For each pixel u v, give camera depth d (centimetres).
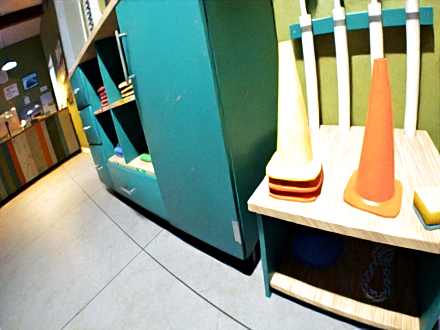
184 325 61.1
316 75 72.0
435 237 23.4
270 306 59.4
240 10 54.6
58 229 137.5
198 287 72.8
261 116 67.8
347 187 41.5
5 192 287.6
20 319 67.3
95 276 87.7
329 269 56.3
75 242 116.6
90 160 305.4
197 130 57.4
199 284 73.8
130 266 89.5
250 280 69.6
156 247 97.0
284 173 44.8
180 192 75.7
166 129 67.3
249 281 69.4
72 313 70.2
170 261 87.2
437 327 32.0
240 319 58.7
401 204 31.8
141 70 65.3
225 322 59.1
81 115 143.4
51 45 356.9
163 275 81.3
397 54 49.9
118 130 104.0
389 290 41.4
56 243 120.6
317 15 63.3
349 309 44.3
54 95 509.9
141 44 60.4
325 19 59.1
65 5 272.0
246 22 57.5
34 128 333.1
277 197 47.0
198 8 42.4
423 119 49.9
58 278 90.0
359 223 33.3
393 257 49.4
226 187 57.9
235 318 59.4
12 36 358.4
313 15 64.3
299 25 65.7
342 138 62.1
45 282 88.5
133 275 84.4
